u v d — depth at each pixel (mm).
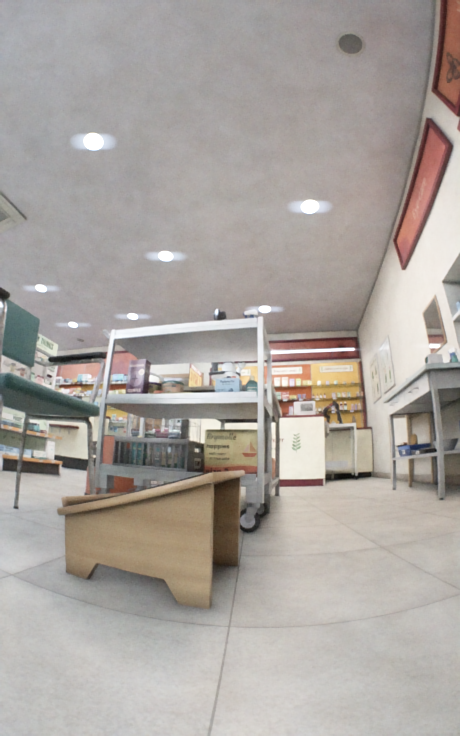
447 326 2225
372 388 5046
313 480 3608
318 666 255
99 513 544
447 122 1413
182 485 516
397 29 1012
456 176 1587
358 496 2201
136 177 2725
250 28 1255
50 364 1191
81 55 1310
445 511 1119
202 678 238
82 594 428
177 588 470
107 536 526
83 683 184
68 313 5647
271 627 378
